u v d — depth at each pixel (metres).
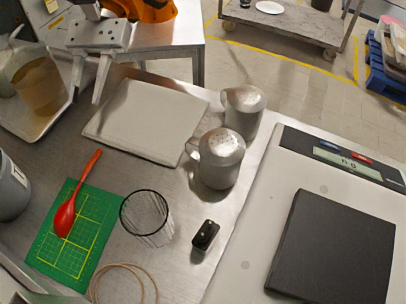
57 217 0.376
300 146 0.408
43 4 0.947
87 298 0.332
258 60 1.978
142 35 0.755
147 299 0.339
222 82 1.818
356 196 0.346
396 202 0.340
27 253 0.361
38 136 0.462
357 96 1.801
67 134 0.501
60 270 0.350
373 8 2.746
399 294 0.264
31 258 0.355
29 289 0.289
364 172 0.378
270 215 0.332
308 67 1.960
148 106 0.534
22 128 0.508
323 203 0.318
